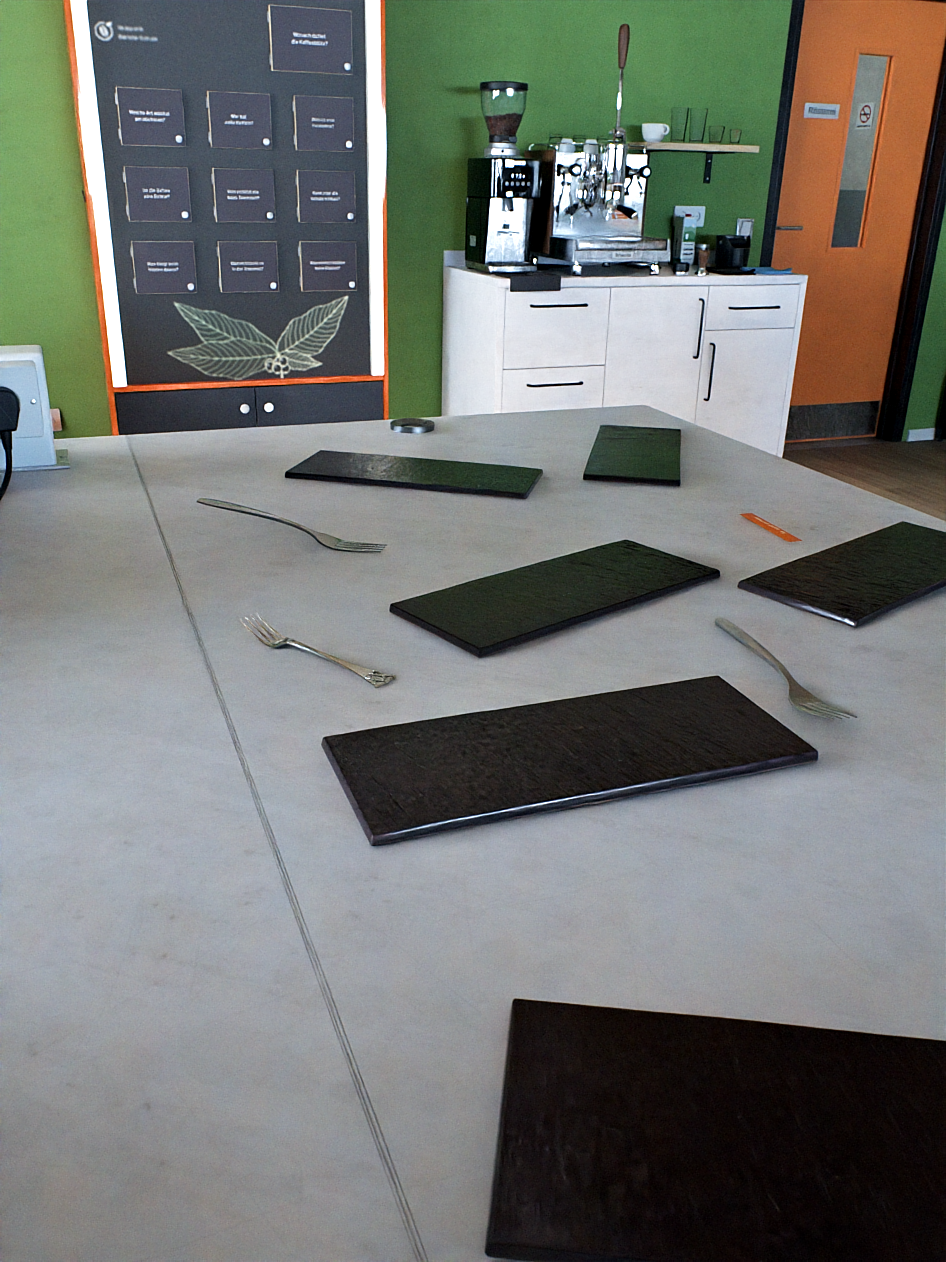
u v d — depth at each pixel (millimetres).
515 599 909
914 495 4617
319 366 4175
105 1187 387
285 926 523
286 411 4164
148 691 756
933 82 4974
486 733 690
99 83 3552
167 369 3976
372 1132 412
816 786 655
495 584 942
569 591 930
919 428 5596
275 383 4107
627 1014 460
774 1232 366
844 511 1207
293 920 528
